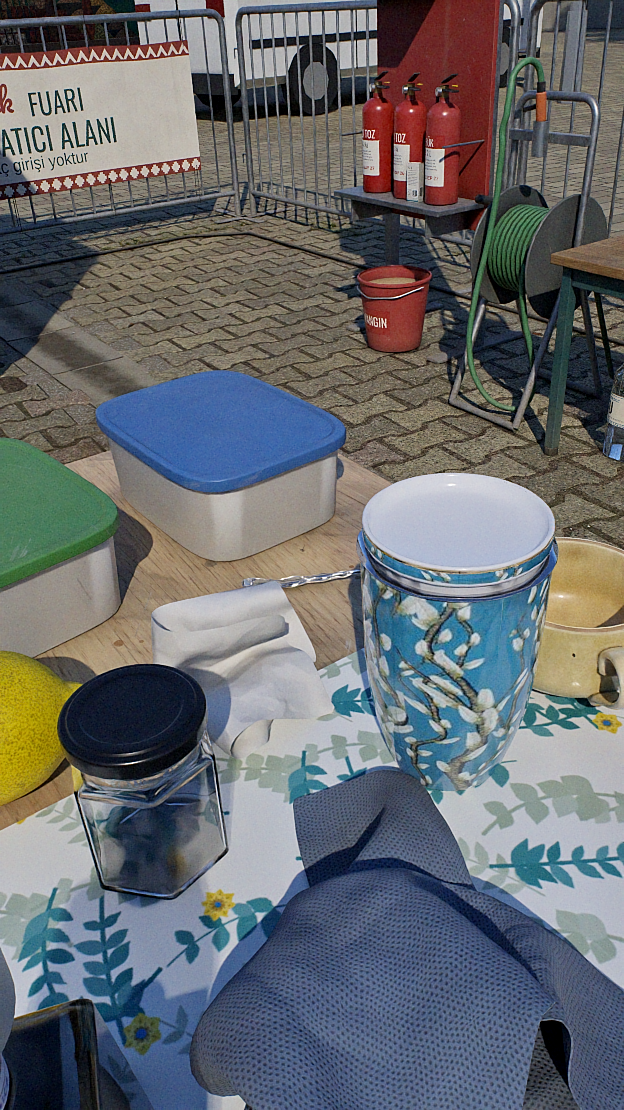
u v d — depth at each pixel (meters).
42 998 0.338
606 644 0.423
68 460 2.531
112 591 0.545
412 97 2.805
